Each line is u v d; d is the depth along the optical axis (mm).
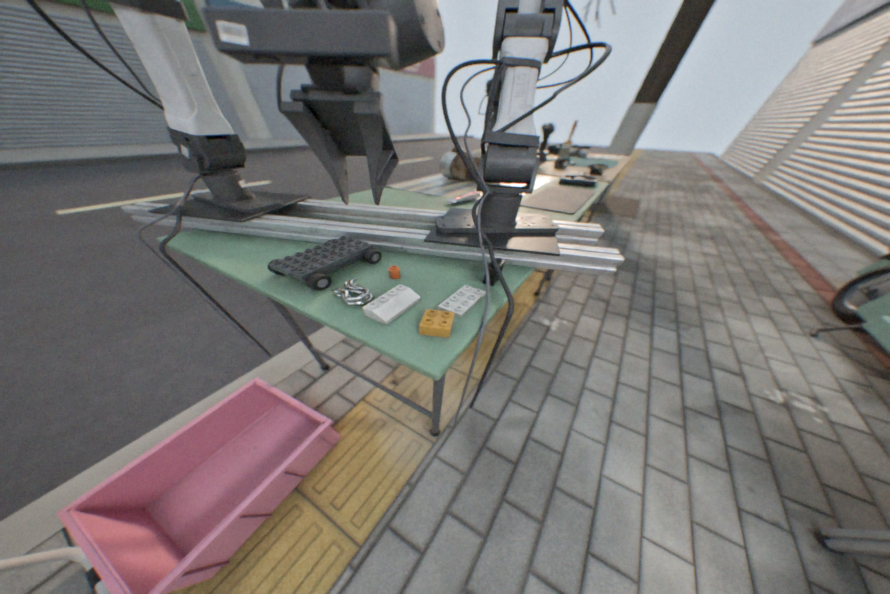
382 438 786
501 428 818
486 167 361
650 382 980
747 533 622
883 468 750
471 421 834
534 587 542
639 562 580
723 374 1019
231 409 714
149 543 533
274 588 532
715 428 836
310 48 180
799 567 577
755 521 641
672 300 1438
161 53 320
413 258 420
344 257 359
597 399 913
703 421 854
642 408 888
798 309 1398
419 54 238
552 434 807
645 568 569
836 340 1202
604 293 1478
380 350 260
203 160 424
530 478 706
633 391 944
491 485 690
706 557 586
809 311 1384
